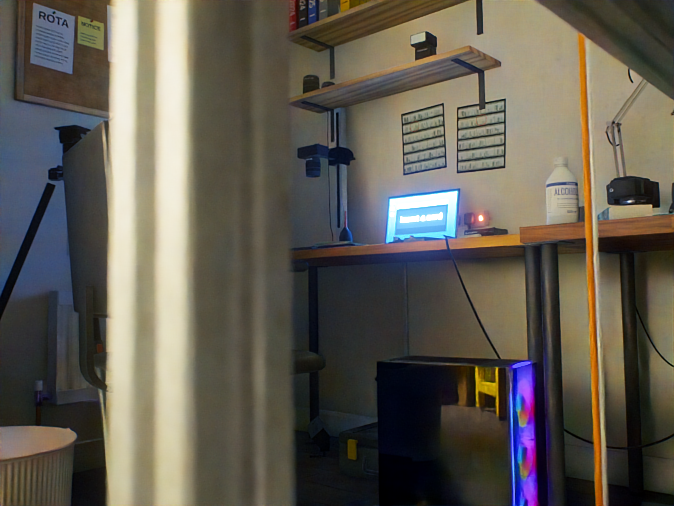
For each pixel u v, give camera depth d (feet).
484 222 7.831
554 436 5.139
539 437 5.708
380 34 9.140
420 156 8.607
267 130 0.533
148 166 0.526
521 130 7.691
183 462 0.463
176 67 0.488
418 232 8.143
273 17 0.545
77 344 7.356
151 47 0.534
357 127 9.344
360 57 9.362
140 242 0.517
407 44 8.827
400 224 8.336
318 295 9.704
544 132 7.504
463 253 6.899
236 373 0.527
